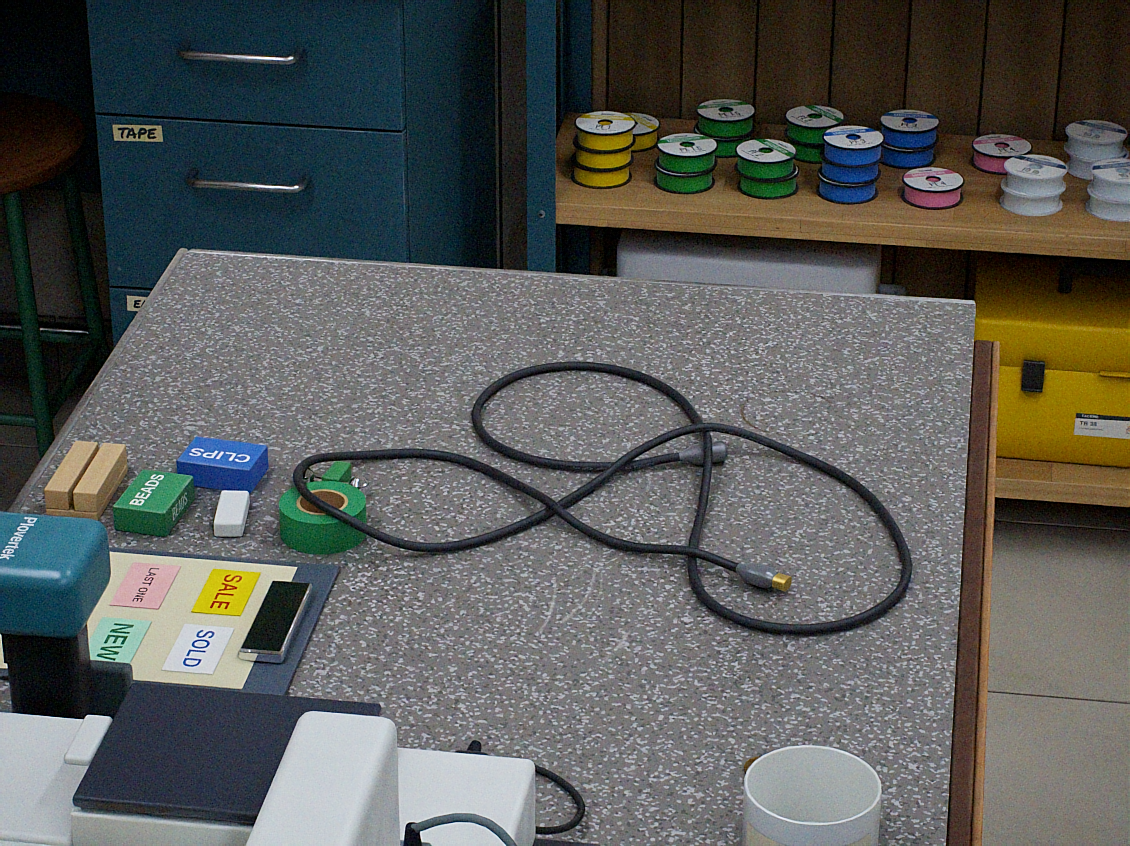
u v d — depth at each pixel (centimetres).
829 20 356.1
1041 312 346.1
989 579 178.7
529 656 164.7
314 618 167.8
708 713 159.6
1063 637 338.7
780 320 204.2
